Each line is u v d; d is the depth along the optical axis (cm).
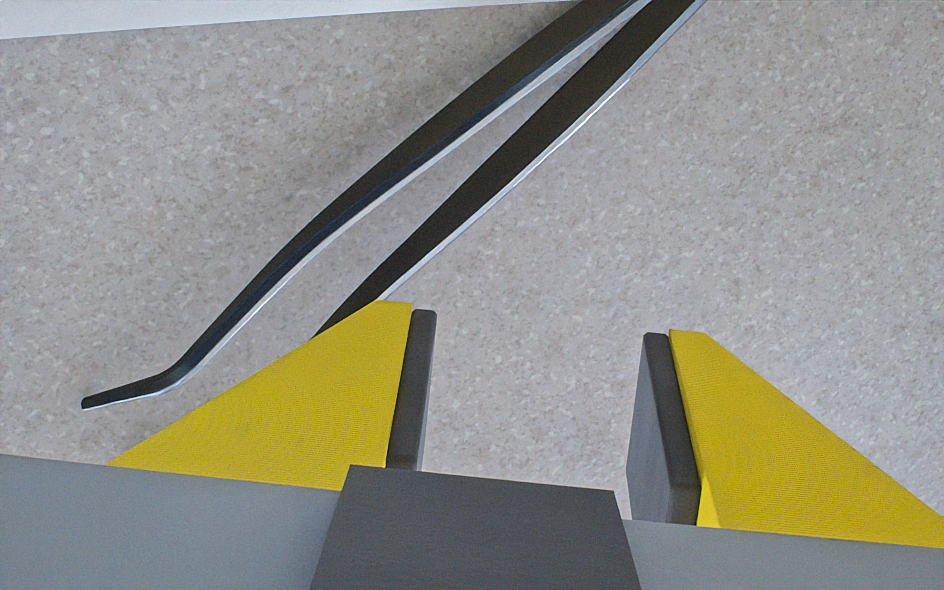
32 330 27.0
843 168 30.5
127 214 26.7
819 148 30.2
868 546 8.0
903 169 30.9
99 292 27.1
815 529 12.0
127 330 27.5
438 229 27.7
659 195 29.6
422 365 14.6
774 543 7.9
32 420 27.7
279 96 26.7
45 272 26.7
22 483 7.7
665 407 14.3
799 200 30.5
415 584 6.4
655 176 29.4
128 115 26.0
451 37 27.1
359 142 27.4
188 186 26.8
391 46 26.9
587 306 30.1
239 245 27.5
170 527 7.5
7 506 7.5
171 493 7.8
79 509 7.5
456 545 6.9
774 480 12.7
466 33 27.2
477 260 29.0
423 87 27.3
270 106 26.7
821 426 13.9
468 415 30.3
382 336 15.0
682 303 30.7
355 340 14.8
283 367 14.0
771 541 7.9
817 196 30.6
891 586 7.6
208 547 7.4
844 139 30.2
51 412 27.7
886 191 31.0
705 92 29.0
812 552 7.9
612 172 29.1
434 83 27.4
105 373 27.8
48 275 26.7
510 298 29.5
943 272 32.2
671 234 30.0
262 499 7.8
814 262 31.2
